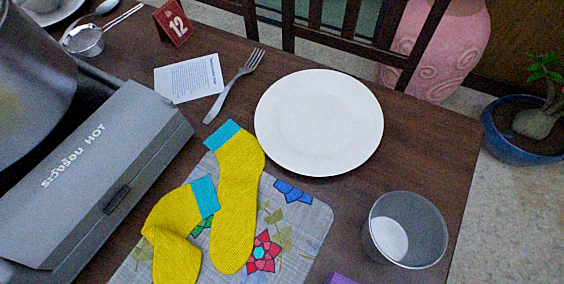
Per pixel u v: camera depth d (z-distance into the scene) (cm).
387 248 31.9
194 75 48.5
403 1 58.3
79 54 51.0
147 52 52.7
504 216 103.0
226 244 33.1
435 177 36.0
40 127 29.4
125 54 52.9
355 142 38.5
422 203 26.8
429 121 40.4
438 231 25.8
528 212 103.2
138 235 34.9
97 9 60.0
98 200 29.9
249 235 33.5
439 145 38.3
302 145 39.3
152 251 33.6
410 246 31.2
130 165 32.0
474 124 39.6
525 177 110.0
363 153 36.6
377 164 37.5
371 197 35.3
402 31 96.2
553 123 98.9
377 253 26.8
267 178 37.5
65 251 28.9
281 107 42.7
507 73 119.5
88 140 31.4
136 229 35.3
